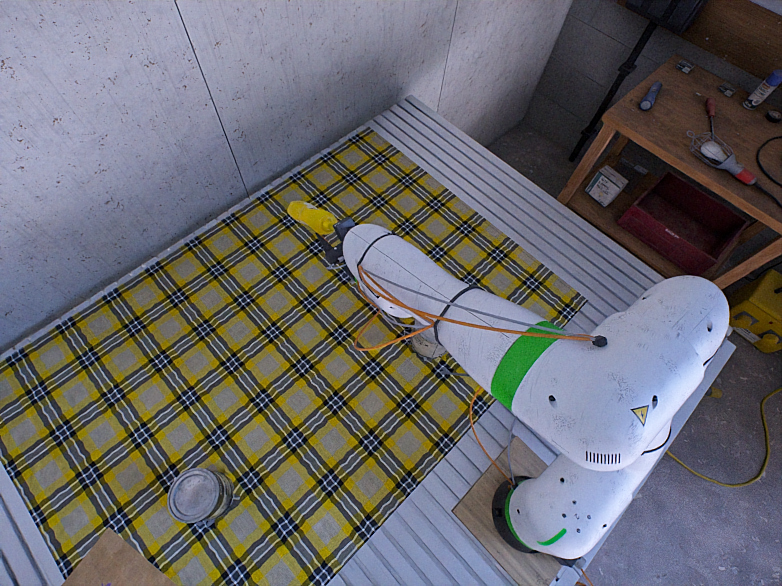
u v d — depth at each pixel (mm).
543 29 2088
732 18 1697
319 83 1284
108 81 870
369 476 978
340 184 1367
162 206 1182
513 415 1067
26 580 866
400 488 969
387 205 1336
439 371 1097
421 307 620
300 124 1346
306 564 896
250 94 1136
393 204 1338
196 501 840
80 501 933
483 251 1271
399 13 1322
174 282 1185
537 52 2217
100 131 926
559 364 472
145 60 893
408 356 1113
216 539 910
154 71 921
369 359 1105
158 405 1032
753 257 1644
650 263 2045
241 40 1014
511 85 2267
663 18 1781
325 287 1196
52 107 831
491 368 518
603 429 432
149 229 1204
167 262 1213
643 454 705
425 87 1702
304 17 1093
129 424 1010
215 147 1173
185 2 872
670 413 455
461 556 915
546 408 468
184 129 1068
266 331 1129
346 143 1449
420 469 989
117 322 1125
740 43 1726
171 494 840
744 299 1996
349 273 912
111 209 1075
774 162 1619
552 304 1199
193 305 1155
